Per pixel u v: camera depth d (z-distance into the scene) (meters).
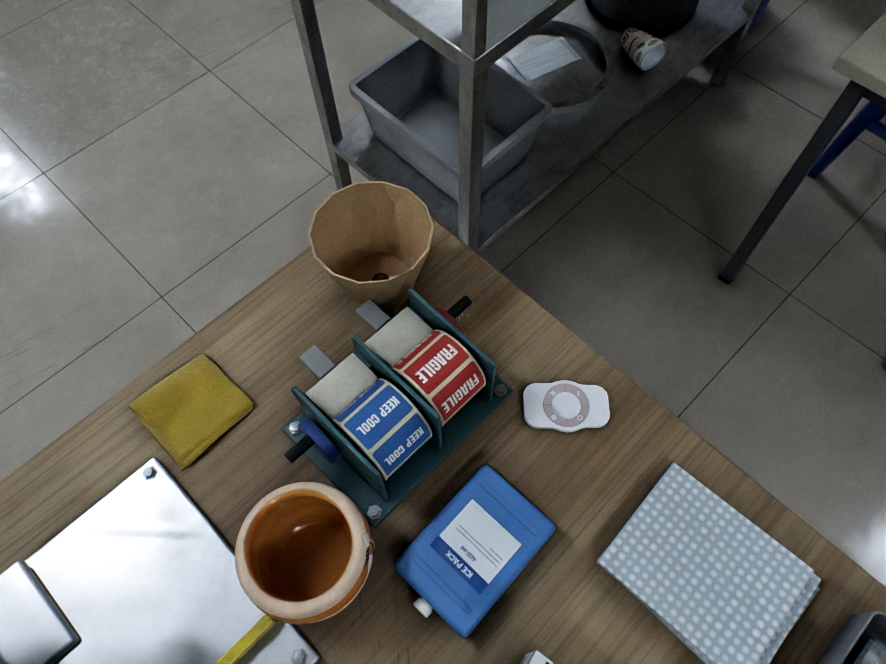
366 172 1.716
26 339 1.810
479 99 1.177
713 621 0.730
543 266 1.899
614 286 1.868
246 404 0.861
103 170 2.063
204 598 0.754
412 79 1.749
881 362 1.760
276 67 2.252
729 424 1.688
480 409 0.856
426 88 1.807
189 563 0.771
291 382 0.881
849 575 0.771
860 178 2.024
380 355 0.799
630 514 0.802
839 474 1.631
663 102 2.168
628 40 1.850
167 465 0.834
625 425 0.851
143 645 0.734
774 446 1.662
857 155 2.062
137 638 0.737
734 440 1.669
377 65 1.646
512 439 0.844
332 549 0.780
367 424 0.731
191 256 1.923
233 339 0.910
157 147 2.102
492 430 0.850
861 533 1.570
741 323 1.813
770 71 2.221
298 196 2.015
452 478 0.823
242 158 2.081
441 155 1.520
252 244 1.940
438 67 1.780
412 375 0.758
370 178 1.716
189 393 0.858
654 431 0.847
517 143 1.610
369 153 1.744
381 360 0.763
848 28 2.303
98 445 0.846
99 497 0.817
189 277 1.893
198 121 2.149
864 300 1.841
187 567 0.769
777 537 0.790
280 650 0.730
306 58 1.534
